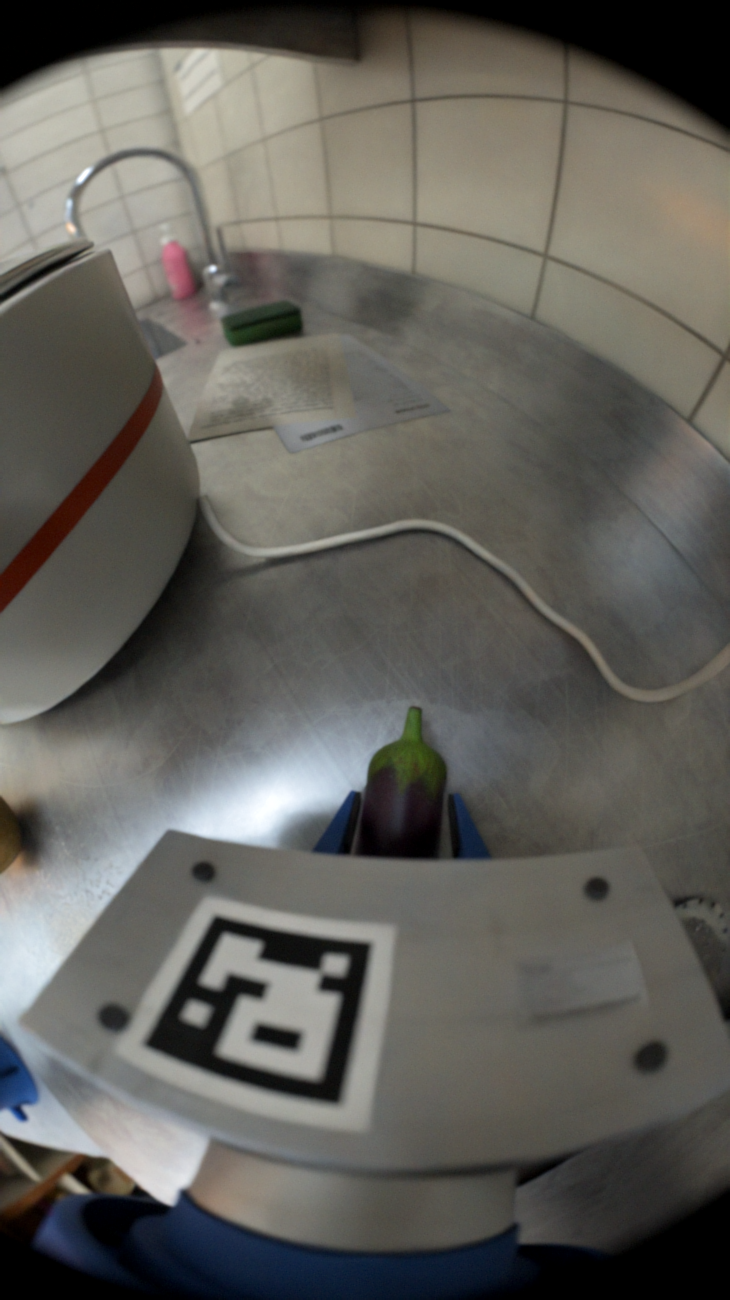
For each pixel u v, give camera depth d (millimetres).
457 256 196
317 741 184
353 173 166
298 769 180
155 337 540
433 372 302
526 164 75
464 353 279
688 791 153
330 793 175
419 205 168
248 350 347
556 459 248
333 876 80
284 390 298
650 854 144
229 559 228
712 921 114
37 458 90
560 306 168
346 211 221
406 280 255
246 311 346
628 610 197
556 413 243
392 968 55
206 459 268
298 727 187
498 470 244
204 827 171
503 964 52
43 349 69
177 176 275
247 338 347
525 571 211
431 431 263
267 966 56
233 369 327
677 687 129
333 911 70
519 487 237
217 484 255
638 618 195
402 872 80
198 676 201
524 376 244
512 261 165
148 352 134
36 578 114
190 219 393
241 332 336
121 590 158
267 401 292
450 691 188
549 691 184
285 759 182
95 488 119
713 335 88
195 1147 87
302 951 60
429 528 221
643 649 187
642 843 148
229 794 177
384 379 297
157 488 157
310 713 189
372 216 210
